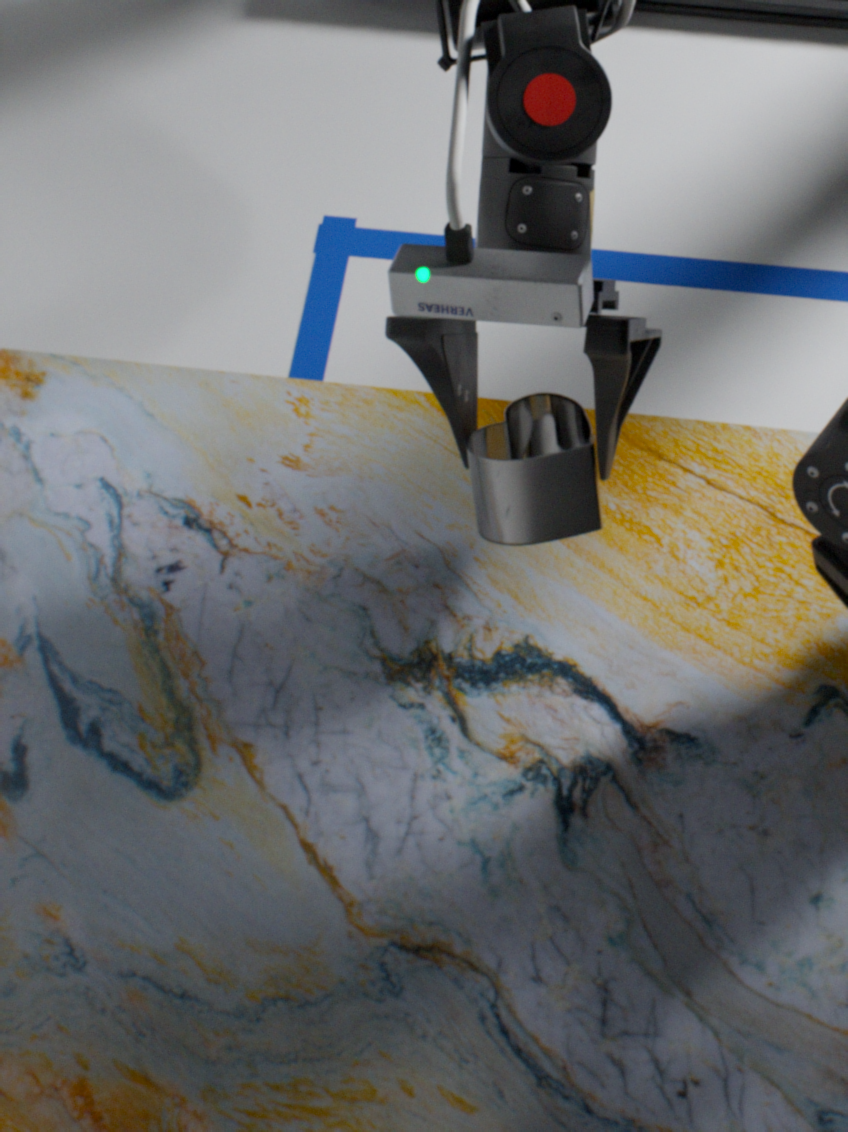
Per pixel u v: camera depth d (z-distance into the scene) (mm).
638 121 1318
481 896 1069
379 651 1137
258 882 1074
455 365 1079
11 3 1370
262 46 1350
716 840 1083
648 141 1310
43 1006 1043
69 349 1237
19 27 1360
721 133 1313
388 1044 1032
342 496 1185
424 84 1334
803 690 1124
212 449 1201
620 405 1086
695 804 1093
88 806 1095
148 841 1085
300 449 1200
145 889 1072
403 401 1216
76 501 1185
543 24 981
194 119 1321
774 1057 1028
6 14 1365
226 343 1238
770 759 1105
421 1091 1021
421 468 1194
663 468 1193
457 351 1083
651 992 1044
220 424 1209
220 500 1184
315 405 1215
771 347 1234
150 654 1138
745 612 1147
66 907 1068
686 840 1083
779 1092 1020
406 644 1139
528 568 1162
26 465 1197
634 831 1086
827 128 1314
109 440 1204
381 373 1227
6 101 1330
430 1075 1025
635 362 1084
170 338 1240
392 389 1220
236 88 1333
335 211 1285
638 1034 1034
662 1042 1032
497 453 1120
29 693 1127
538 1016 1039
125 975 1050
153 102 1328
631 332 1017
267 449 1201
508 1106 1017
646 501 1182
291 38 1354
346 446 1201
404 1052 1030
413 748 1109
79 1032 1036
